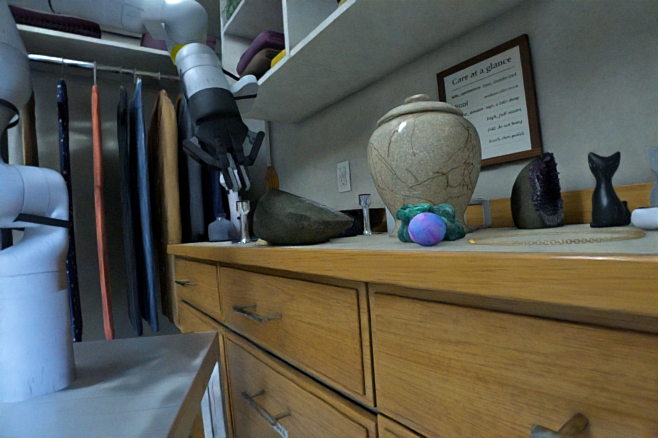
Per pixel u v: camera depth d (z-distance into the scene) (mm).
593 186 635
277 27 1318
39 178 441
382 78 1078
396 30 804
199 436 1079
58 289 450
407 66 992
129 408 381
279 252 490
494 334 251
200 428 1057
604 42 602
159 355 559
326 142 1343
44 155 1487
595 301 183
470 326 267
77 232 1544
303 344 483
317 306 448
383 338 349
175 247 1077
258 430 648
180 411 378
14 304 409
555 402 216
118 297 1623
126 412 372
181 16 537
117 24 549
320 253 406
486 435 258
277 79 1041
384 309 346
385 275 320
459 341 276
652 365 175
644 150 568
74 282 1163
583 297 188
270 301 563
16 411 378
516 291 220
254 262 565
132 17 538
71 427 342
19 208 416
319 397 465
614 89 596
